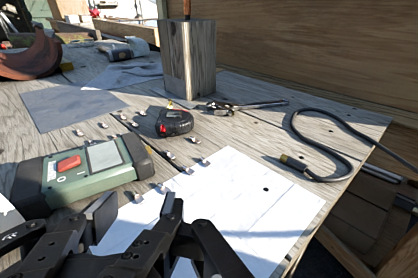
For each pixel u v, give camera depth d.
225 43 0.811
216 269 0.085
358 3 0.487
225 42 0.810
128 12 5.542
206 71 0.517
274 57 0.688
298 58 0.633
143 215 0.245
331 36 0.549
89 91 0.572
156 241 0.093
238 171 0.307
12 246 0.098
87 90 0.578
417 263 0.630
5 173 0.304
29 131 0.401
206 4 0.804
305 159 0.331
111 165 0.268
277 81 0.715
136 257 0.085
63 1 2.269
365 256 0.851
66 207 0.254
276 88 0.595
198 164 0.320
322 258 1.041
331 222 0.907
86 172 0.259
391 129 0.564
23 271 0.074
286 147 0.357
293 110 0.477
